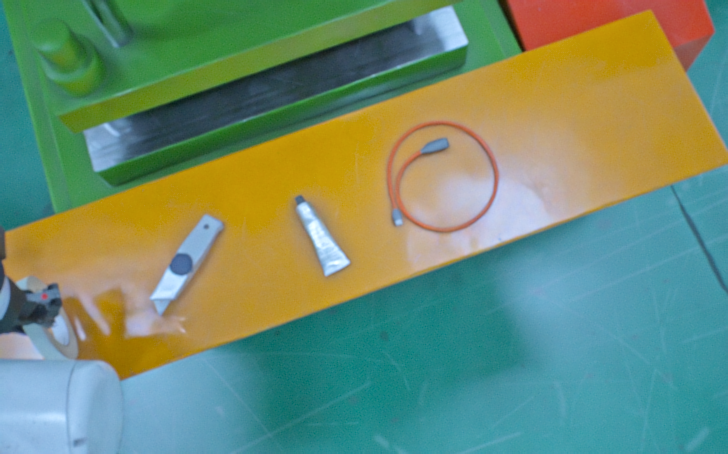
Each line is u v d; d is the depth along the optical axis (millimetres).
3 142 2038
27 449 603
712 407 1751
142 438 1801
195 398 1821
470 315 1840
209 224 1079
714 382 1766
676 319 1811
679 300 1823
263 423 1796
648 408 1758
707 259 1847
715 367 1775
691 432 1738
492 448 1752
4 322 824
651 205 1893
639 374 1780
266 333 1855
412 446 1763
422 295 1861
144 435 1803
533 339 1816
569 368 1793
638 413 1756
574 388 1779
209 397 1819
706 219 1875
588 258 1864
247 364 1837
